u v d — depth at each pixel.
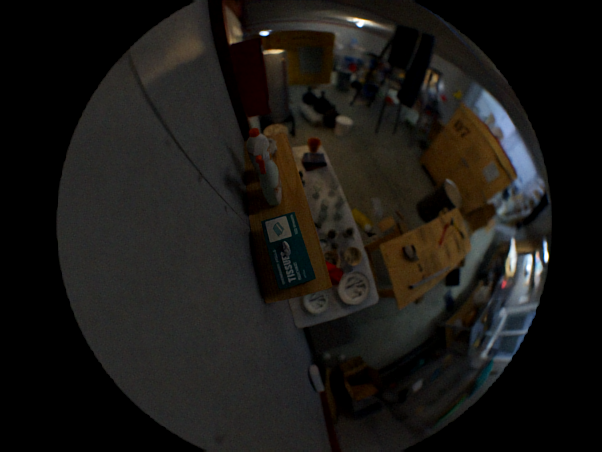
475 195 1.375
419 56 0.975
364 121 2.935
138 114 0.063
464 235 1.201
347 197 2.180
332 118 2.533
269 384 0.214
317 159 1.383
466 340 0.895
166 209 0.136
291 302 1.033
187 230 0.178
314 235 0.550
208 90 0.252
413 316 1.574
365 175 2.337
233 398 0.095
